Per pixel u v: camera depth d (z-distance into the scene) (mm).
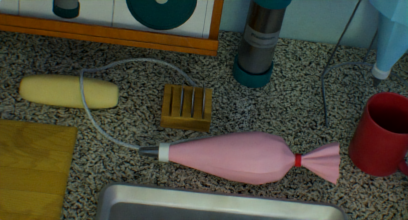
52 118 1087
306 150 1121
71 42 1200
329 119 1173
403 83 1256
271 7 1076
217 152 1023
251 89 1191
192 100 1087
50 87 1079
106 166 1044
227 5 1244
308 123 1160
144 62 1195
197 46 1112
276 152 1021
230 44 1256
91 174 1031
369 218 1053
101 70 1168
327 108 1188
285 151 1030
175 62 1206
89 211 989
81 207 992
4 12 1098
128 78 1165
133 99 1137
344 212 1023
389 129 1142
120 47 1210
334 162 1024
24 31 1090
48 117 1087
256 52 1146
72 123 1087
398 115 1117
